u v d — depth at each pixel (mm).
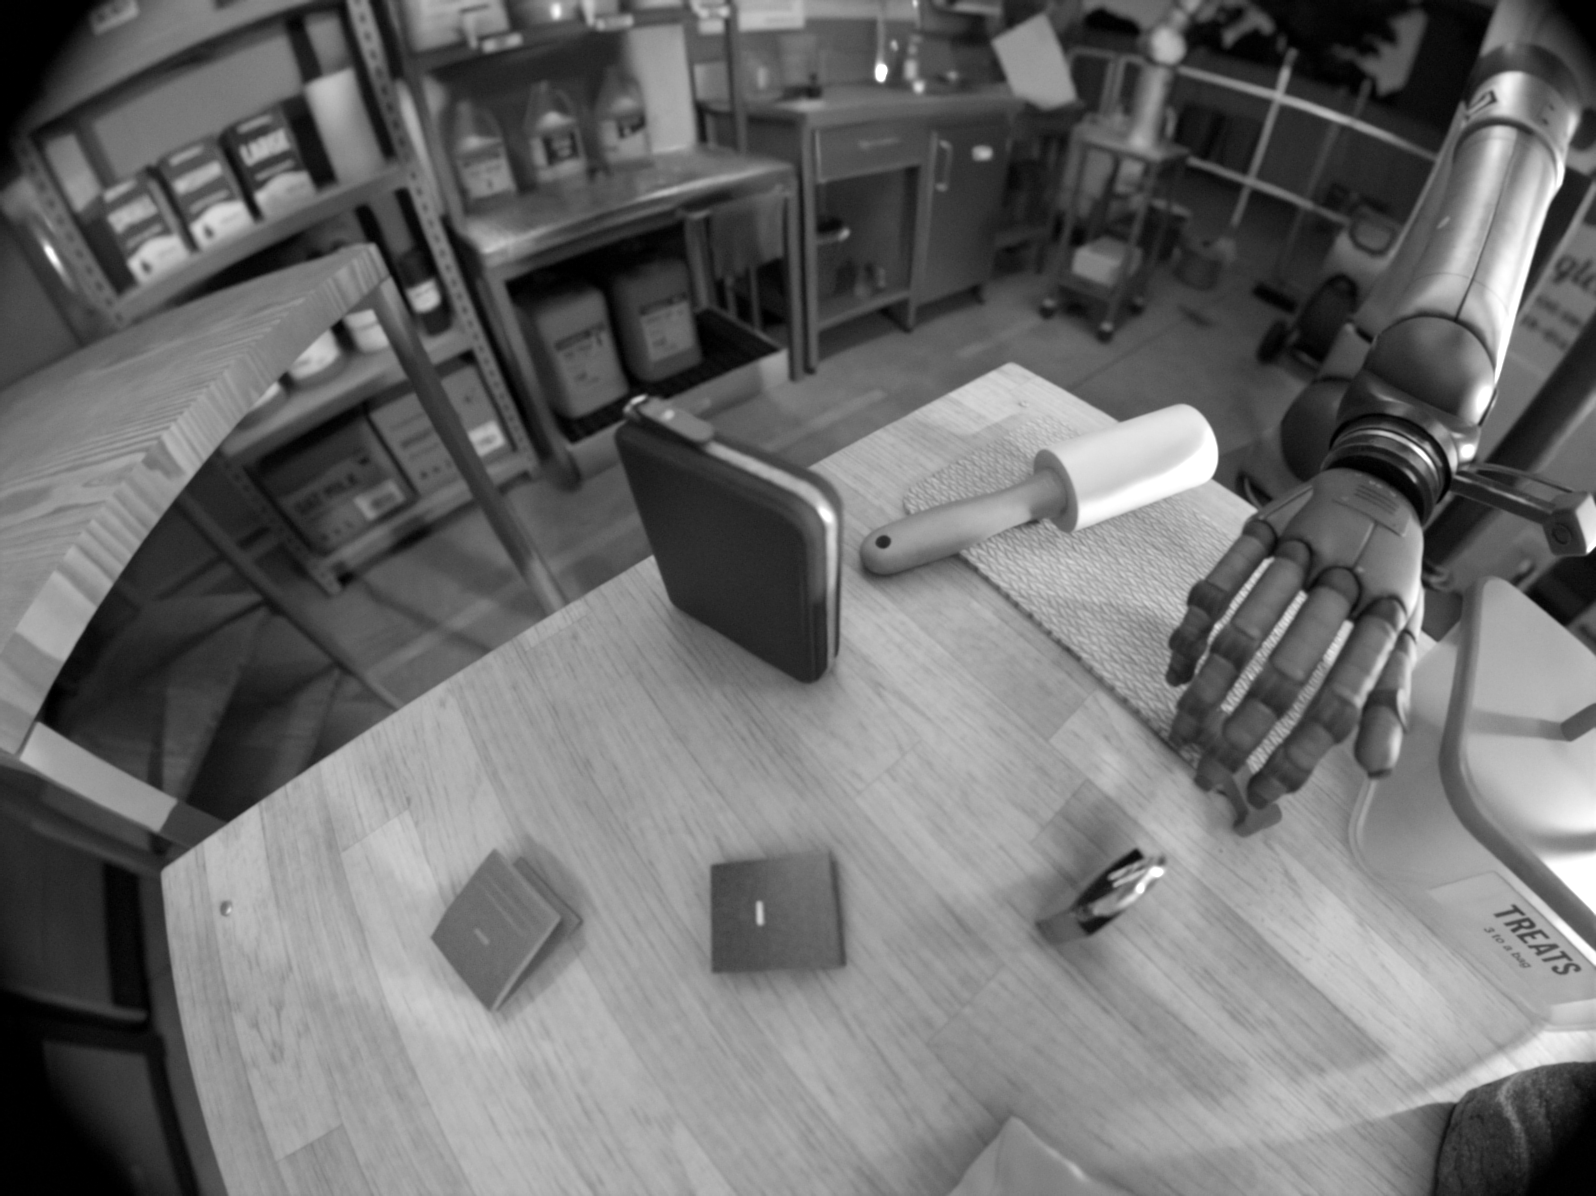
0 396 389
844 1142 158
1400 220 5819
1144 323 2360
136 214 651
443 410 558
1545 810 129
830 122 1372
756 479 195
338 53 916
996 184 1948
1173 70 1509
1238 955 189
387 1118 149
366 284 419
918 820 236
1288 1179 130
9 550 181
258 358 310
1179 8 1377
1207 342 2281
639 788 245
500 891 194
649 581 320
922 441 397
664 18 1122
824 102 1431
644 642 294
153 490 233
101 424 261
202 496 1349
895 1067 175
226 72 762
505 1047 174
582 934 204
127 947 697
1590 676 161
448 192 1096
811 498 189
